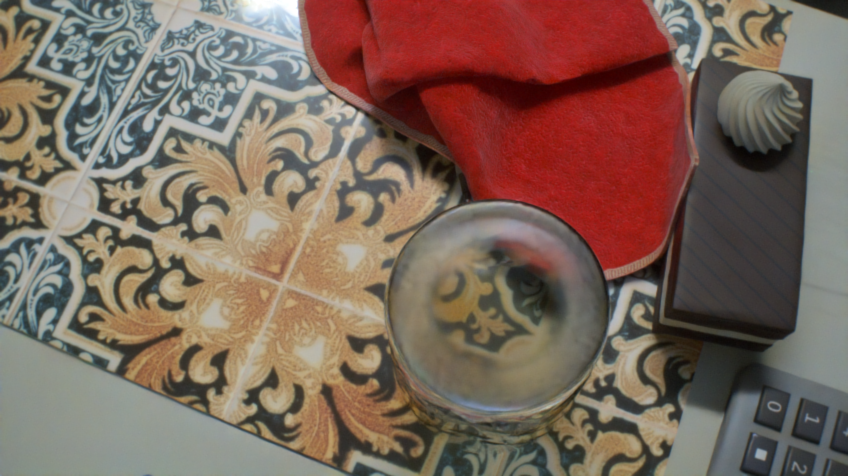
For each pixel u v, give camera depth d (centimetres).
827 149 40.9
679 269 34.8
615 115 41.2
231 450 37.5
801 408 35.4
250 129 42.5
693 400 37.3
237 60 43.8
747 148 35.7
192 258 40.4
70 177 42.1
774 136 35.2
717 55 42.6
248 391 38.2
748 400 36.0
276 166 41.7
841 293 38.5
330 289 39.6
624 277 39.1
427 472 36.7
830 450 34.9
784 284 34.4
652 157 40.2
